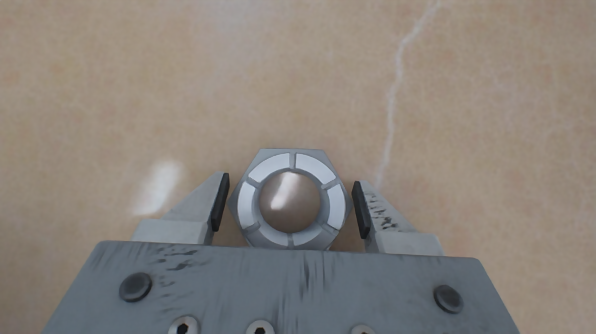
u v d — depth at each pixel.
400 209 0.135
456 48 0.141
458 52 0.141
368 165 0.135
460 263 0.074
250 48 0.136
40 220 0.127
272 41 0.137
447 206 0.136
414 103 0.138
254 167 0.106
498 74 0.141
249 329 0.056
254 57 0.136
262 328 0.056
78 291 0.060
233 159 0.133
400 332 0.059
